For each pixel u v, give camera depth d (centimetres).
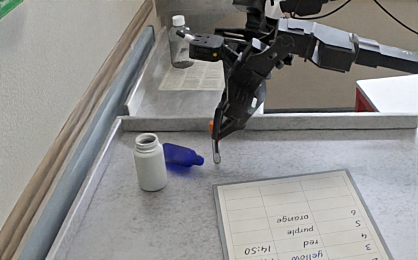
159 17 181.9
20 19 80.0
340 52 74.7
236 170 91.5
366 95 136.9
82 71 107.8
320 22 259.4
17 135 79.1
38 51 86.8
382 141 95.2
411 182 84.1
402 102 131.6
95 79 114.3
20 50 80.2
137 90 126.0
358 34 260.3
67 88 99.7
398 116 97.0
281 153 94.8
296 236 75.5
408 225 75.5
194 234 78.4
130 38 141.8
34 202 82.6
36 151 85.7
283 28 77.1
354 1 252.0
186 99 128.8
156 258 74.6
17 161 78.9
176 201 85.5
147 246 76.9
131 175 92.7
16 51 78.9
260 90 85.6
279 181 87.1
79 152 102.5
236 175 90.2
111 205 85.8
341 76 272.7
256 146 97.4
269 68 79.6
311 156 93.2
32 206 81.9
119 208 85.0
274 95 282.1
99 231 80.5
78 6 105.3
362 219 77.2
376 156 91.4
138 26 150.4
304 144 96.6
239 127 85.1
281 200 82.8
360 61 77.3
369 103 135.3
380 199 81.3
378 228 75.2
